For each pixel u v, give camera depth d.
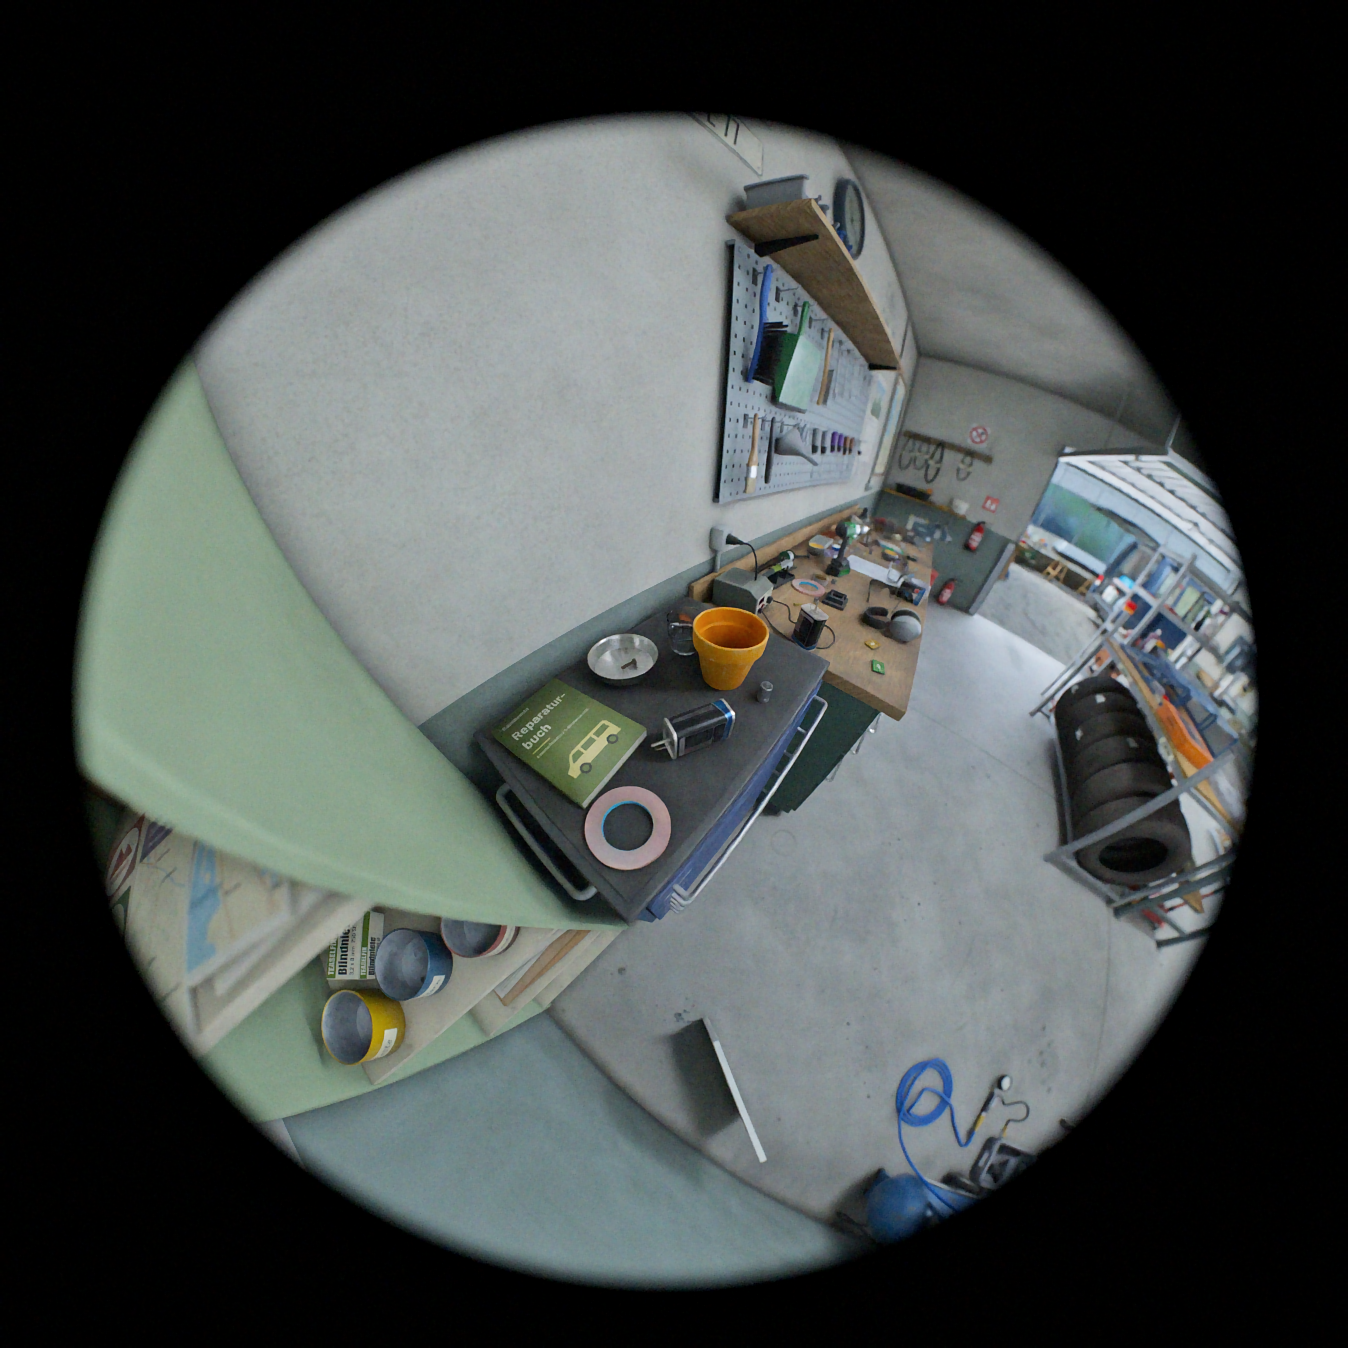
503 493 0.380
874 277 0.593
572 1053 0.671
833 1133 0.468
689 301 0.350
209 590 0.073
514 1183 0.169
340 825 0.112
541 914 0.317
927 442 2.098
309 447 0.169
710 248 0.281
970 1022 0.623
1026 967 0.690
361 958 0.270
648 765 0.491
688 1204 0.250
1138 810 0.545
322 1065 0.142
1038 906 0.853
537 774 0.477
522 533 0.441
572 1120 0.392
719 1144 0.493
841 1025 0.741
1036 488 1.600
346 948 0.271
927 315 0.936
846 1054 0.664
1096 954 0.575
